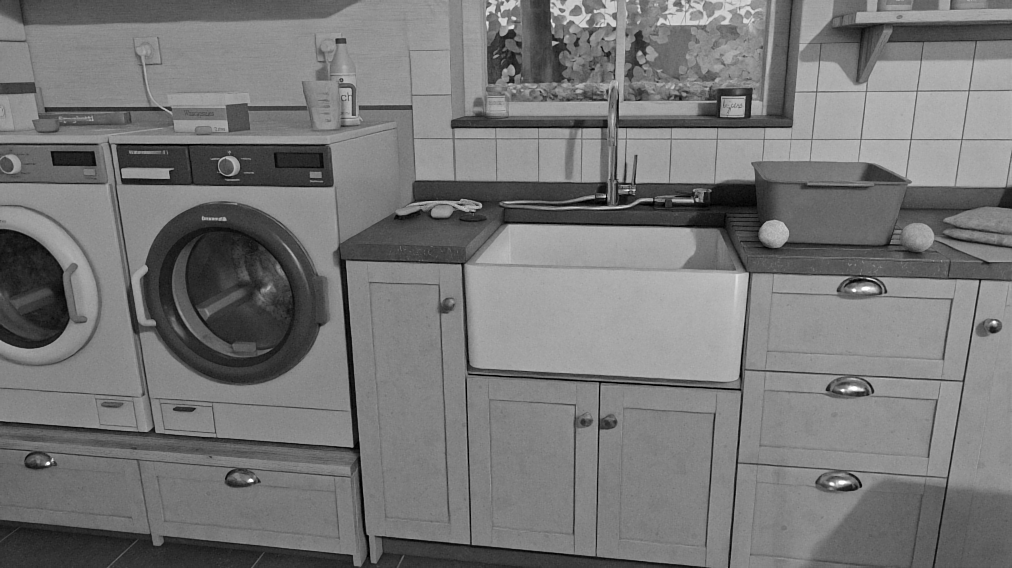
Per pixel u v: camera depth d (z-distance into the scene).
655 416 1.829
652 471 1.870
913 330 1.668
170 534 2.154
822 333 1.705
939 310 1.647
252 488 2.070
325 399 2.024
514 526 1.982
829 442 1.771
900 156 2.136
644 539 1.926
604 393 1.827
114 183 1.988
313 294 1.909
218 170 1.892
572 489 1.922
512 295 1.774
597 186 2.294
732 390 1.785
